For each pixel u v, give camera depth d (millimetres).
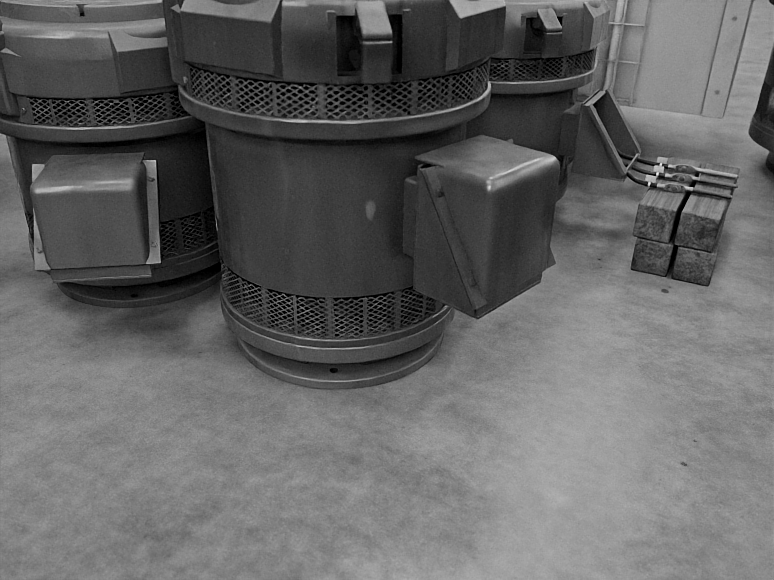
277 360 1415
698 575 1009
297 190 1160
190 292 1668
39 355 1453
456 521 1088
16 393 1343
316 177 1144
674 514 1108
